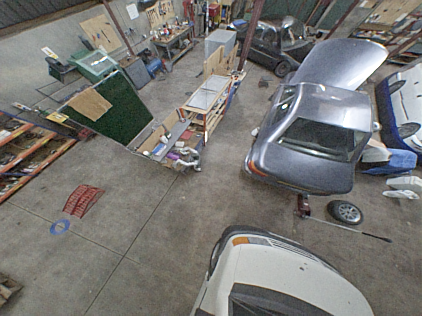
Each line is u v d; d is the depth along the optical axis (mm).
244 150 3298
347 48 2442
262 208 2647
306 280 1381
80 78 3161
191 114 2413
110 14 3077
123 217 2553
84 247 2320
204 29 6368
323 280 1402
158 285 2088
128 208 2631
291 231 2457
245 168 2324
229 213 2599
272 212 2613
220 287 1343
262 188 2841
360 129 1828
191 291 2057
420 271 2191
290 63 4144
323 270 1470
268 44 4263
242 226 2106
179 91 4383
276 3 6662
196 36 6375
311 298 1284
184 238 2394
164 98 4212
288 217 2571
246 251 1546
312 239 2399
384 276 2158
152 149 1828
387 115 3552
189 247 2329
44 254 2269
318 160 1946
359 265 2224
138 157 3184
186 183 2884
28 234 2408
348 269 2198
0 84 2230
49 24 2378
